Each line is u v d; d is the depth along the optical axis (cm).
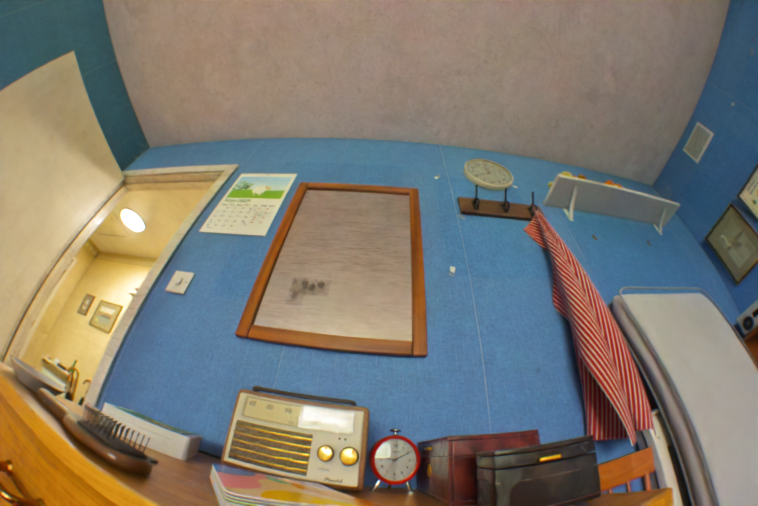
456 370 62.8
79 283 222.8
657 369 47.1
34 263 66.4
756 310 46.6
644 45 80.2
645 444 39.9
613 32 82.2
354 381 60.6
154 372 56.2
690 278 83.3
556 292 77.7
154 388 53.3
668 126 108.4
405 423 54.0
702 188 97.4
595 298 64.6
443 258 88.2
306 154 134.3
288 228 93.2
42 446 9.4
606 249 94.2
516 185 122.1
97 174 102.2
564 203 109.3
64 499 7.2
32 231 64.5
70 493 8.0
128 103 122.2
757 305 46.5
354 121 140.3
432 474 34.6
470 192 115.2
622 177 144.1
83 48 73.1
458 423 53.8
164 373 56.5
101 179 105.7
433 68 115.5
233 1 90.0
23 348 129.1
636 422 37.9
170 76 115.8
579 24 85.3
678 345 48.8
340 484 34.2
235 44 107.0
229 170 121.4
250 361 62.1
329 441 39.0
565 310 72.0
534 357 64.4
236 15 95.7
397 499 31.1
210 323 68.3
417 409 56.3
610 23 79.3
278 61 115.3
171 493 13.3
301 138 148.3
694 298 64.4
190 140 149.3
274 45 109.0
